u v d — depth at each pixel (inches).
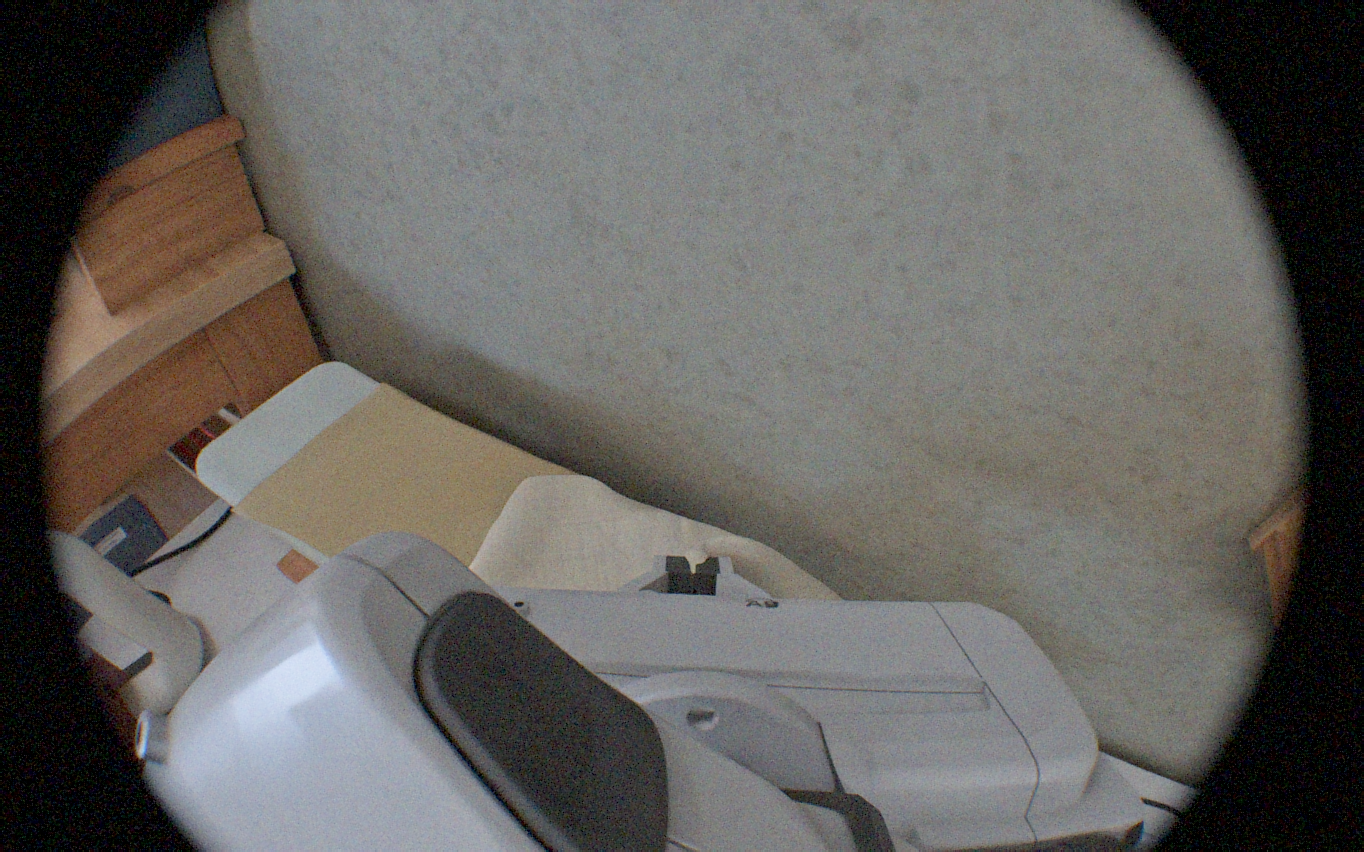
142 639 10.60
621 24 8.74
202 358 16.76
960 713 4.71
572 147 10.78
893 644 5.79
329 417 13.99
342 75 12.15
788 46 7.88
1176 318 7.61
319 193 15.59
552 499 12.56
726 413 13.67
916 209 8.60
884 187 8.62
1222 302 7.09
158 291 14.91
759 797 2.48
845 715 4.71
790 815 2.45
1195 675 11.73
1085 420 9.43
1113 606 11.75
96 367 13.01
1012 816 4.11
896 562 14.31
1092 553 11.14
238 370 18.13
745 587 7.57
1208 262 6.89
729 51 8.31
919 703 4.99
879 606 6.55
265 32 12.24
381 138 12.97
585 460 18.21
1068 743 4.27
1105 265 7.71
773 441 13.54
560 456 18.80
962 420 10.70
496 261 13.98
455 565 2.41
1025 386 9.61
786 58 8.01
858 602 6.68
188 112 13.79
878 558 14.55
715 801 2.34
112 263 13.31
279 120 14.26
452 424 14.25
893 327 10.14
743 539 9.29
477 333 16.40
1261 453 8.00
